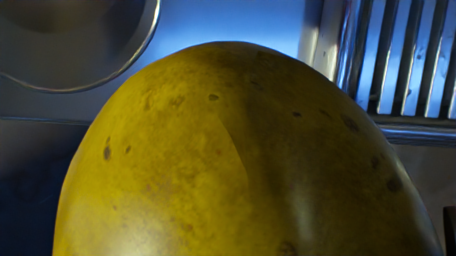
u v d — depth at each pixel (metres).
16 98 0.512
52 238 1.472
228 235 0.160
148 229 0.164
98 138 0.178
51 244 1.474
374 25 0.509
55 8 0.498
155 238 0.163
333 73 0.509
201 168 0.164
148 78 0.178
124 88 0.181
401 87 0.546
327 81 0.185
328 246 0.163
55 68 0.458
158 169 0.166
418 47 0.517
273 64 0.179
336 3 0.504
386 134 0.523
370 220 0.170
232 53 0.178
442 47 0.520
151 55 0.519
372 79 0.518
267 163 0.164
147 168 0.167
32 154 1.428
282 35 0.529
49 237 1.470
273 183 0.163
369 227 0.169
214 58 0.177
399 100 0.547
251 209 0.161
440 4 0.535
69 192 0.179
